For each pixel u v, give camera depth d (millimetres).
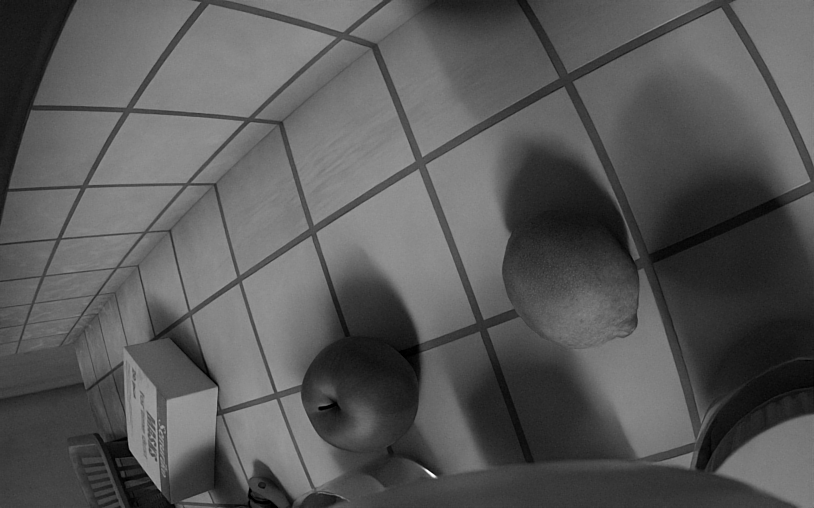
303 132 363
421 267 315
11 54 177
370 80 325
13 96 206
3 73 184
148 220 442
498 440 294
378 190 328
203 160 382
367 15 284
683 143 222
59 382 1149
